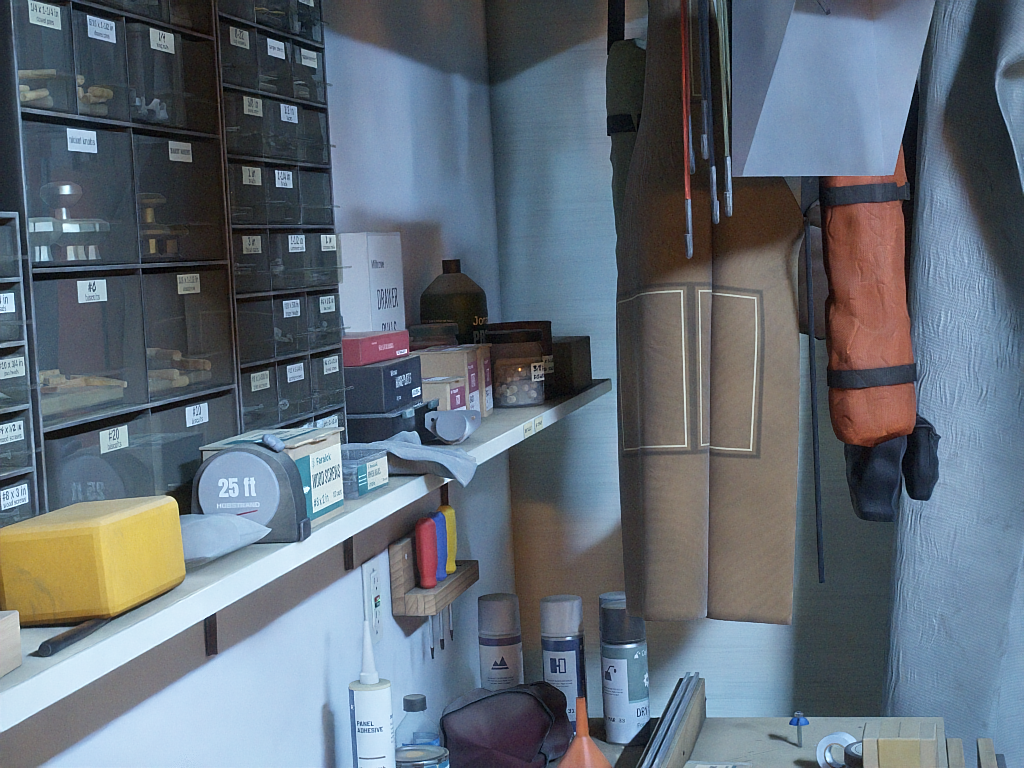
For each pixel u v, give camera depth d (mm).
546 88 3395
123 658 1100
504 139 3418
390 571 2636
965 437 2877
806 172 2039
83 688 1652
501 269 3438
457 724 2588
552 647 2794
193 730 1900
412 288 2821
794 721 2666
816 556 3366
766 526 2278
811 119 2046
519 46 3399
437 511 2728
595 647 3459
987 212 2844
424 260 2899
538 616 3475
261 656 2107
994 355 2854
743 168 1918
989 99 2824
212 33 1590
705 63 1914
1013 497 2835
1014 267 2816
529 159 3412
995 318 2850
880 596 3350
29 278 1236
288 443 1455
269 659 2133
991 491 2862
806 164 2039
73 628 1078
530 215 3419
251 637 2077
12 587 1119
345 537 1543
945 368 2875
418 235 2868
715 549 2285
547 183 3409
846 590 3361
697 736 2740
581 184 3397
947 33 2824
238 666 2034
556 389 2708
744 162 1918
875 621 3355
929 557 2906
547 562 3464
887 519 2506
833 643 3373
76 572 1112
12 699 962
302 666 2247
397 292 2425
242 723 2039
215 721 1961
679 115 2262
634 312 2322
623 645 2716
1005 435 2845
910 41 2124
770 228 2293
